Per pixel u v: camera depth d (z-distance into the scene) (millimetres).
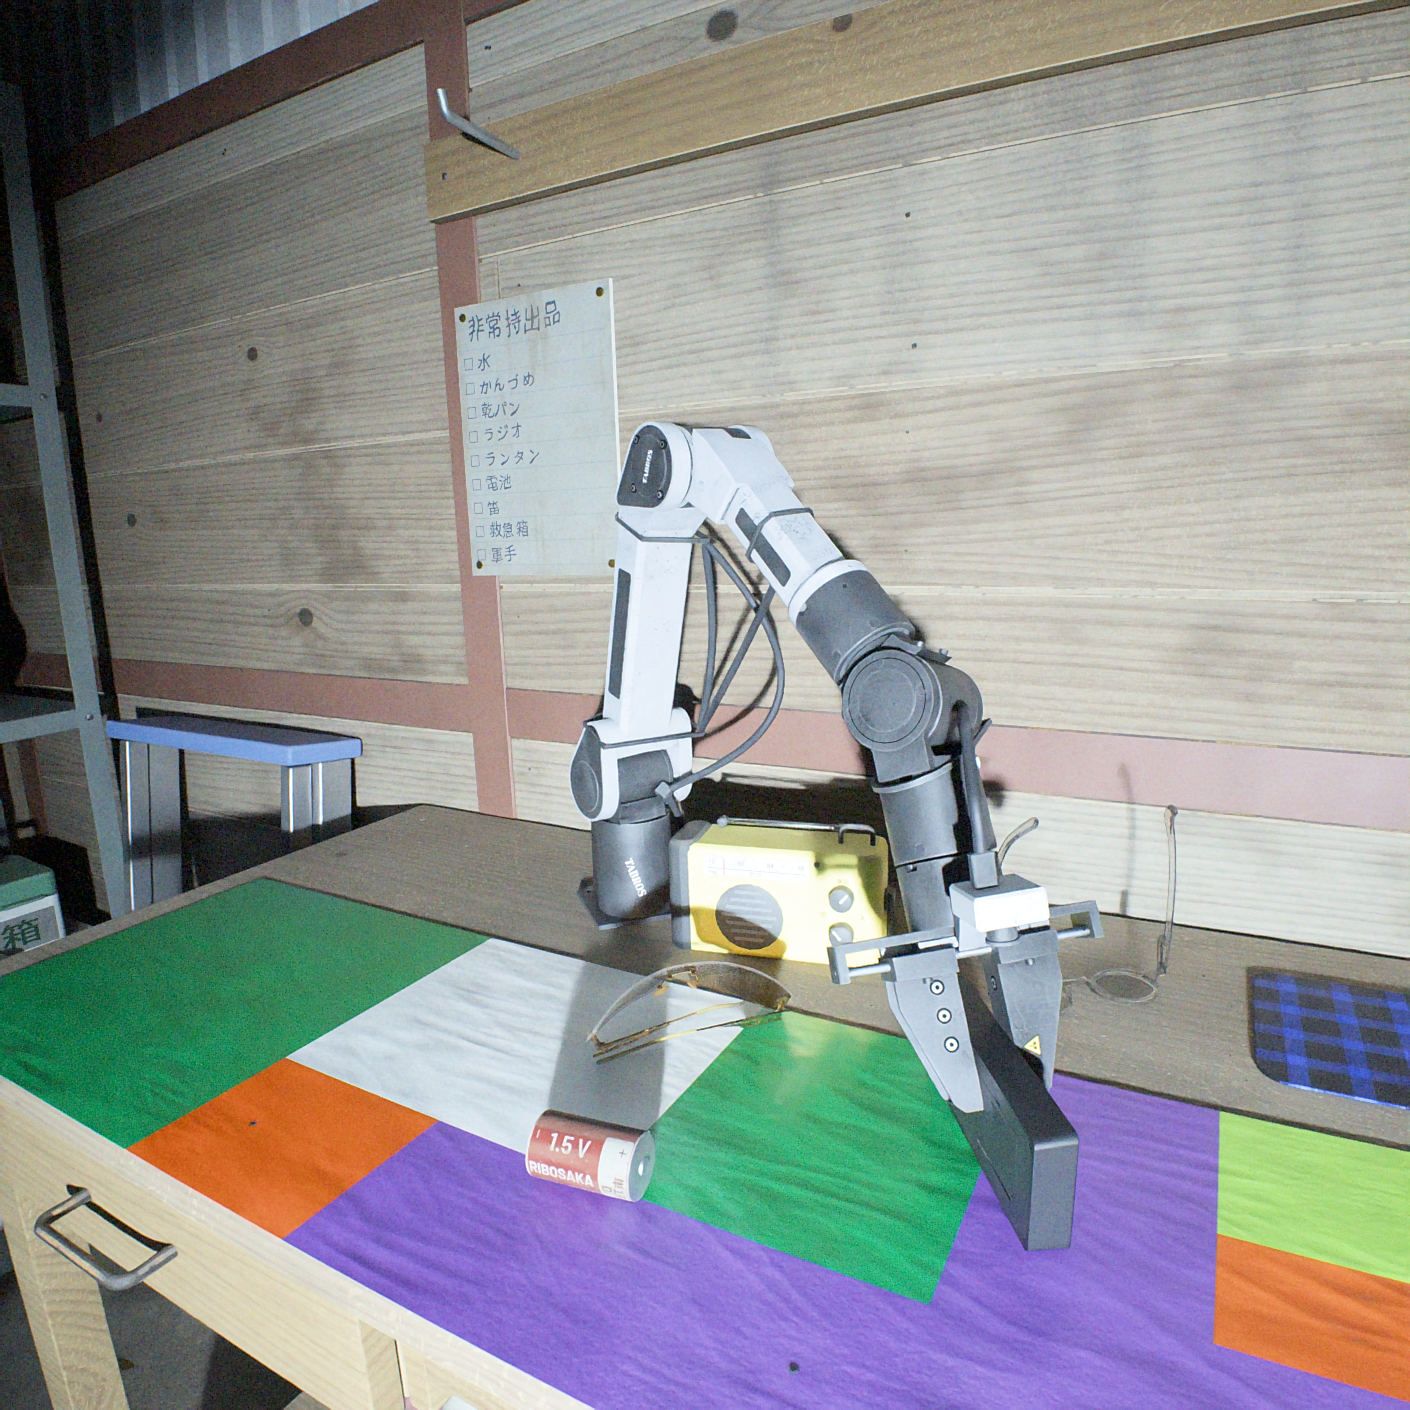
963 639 815
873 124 768
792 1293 406
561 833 1051
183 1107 551
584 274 933
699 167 851
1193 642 725
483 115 955
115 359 1350
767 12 792
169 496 1342
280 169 1113
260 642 1297
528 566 1029
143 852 1355
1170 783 750
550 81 909
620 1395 358
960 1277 411
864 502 835
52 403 1315
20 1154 636
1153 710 749
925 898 494
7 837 1661
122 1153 522
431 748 1166
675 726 801
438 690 1137
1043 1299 396
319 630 1230
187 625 1378
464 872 939
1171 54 655
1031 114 709
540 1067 589
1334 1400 337
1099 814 786
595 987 692
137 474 1373
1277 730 707
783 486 623
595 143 873
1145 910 781
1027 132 713
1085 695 773
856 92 748
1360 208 620
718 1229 446
